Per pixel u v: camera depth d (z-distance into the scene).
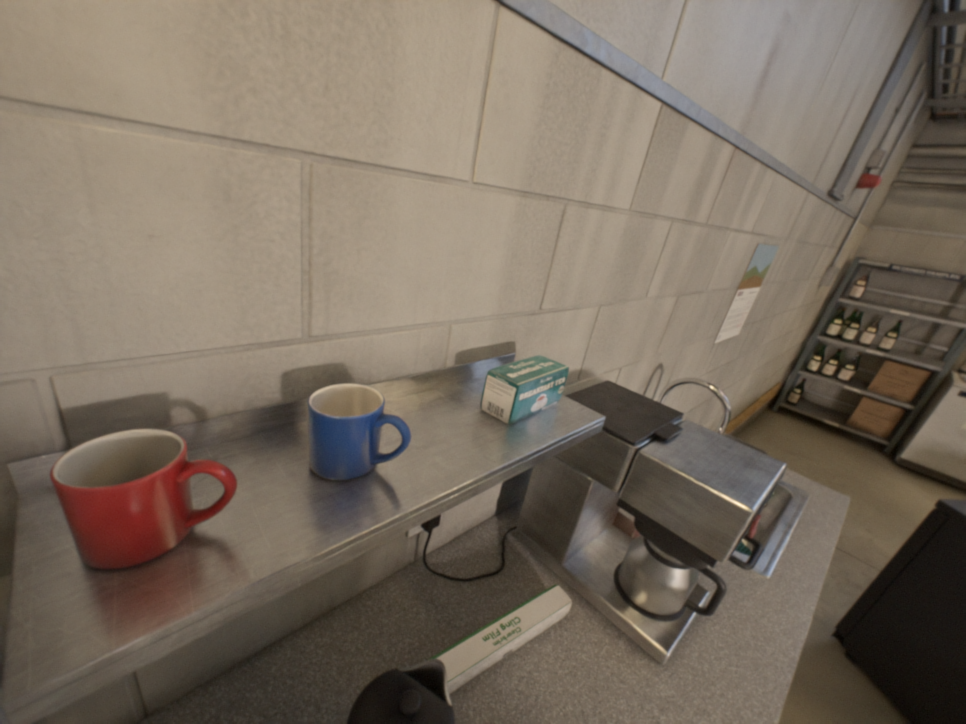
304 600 0.702
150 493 0.308
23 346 0.341
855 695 1.551
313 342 0.517
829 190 2.006
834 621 1.848
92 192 0.330
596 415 0.682
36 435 0.370
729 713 0.687
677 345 1.459
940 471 3.118
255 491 0.419
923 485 3.086
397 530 0.424
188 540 0.355
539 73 0.574
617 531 0.994
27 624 0.277
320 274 0.484
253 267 0.433
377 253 0.522
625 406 0.836
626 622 0.778
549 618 0.765
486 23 0.492
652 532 0.746
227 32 0.344
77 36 0.293
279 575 0.340
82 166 0.321
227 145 0.379
